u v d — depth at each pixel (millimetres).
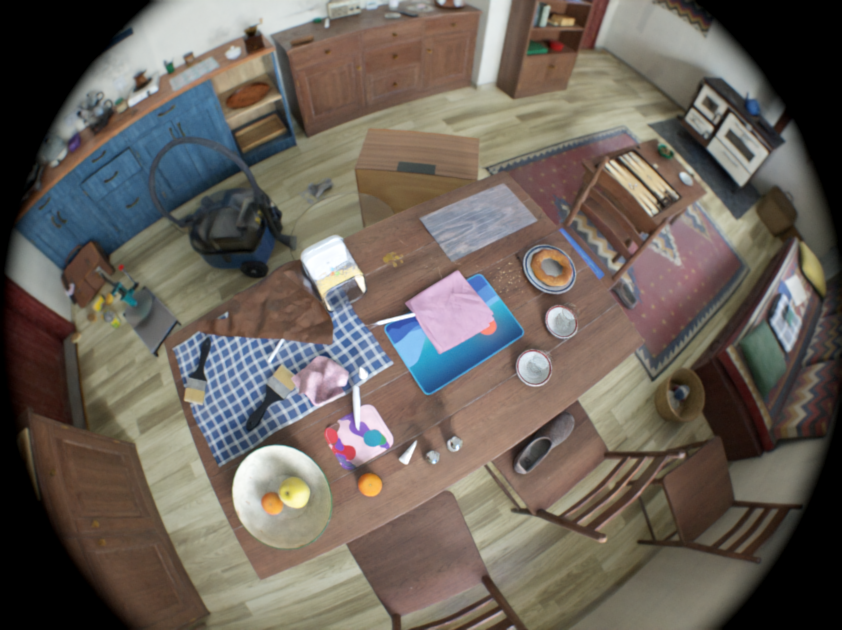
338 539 889
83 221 1686
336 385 1025
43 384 1401
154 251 2088
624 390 1842
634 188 1825
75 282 1741
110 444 1357
